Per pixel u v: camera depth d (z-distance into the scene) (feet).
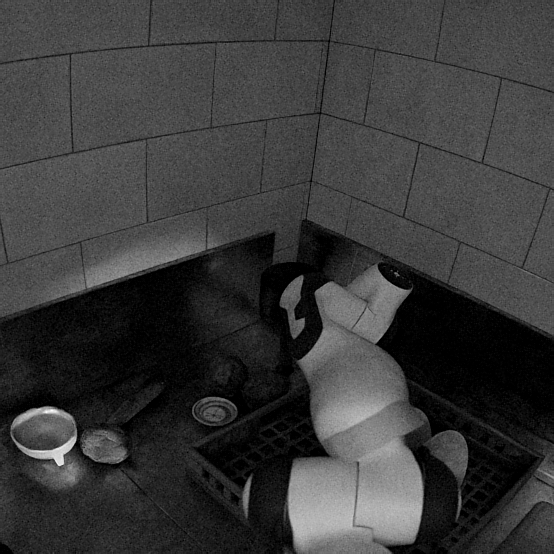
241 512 3.089
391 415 1.755
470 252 3.832
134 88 3.128
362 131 4.114
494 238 3.650
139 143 3.367
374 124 4.008
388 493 1.627
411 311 4.338
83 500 3.150
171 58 3.181
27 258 3.219
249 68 3.628
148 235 3.801
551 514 3.329
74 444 3.567
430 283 4.107
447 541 3.004
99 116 3.071
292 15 3.606
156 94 3.256
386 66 3.724
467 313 3.954
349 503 1.616
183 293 4.229
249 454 3.601
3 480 3.179
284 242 4.864
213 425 3.792
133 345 4.132
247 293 4.760
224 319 4.724
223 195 4.094
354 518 1.610
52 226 3.234
